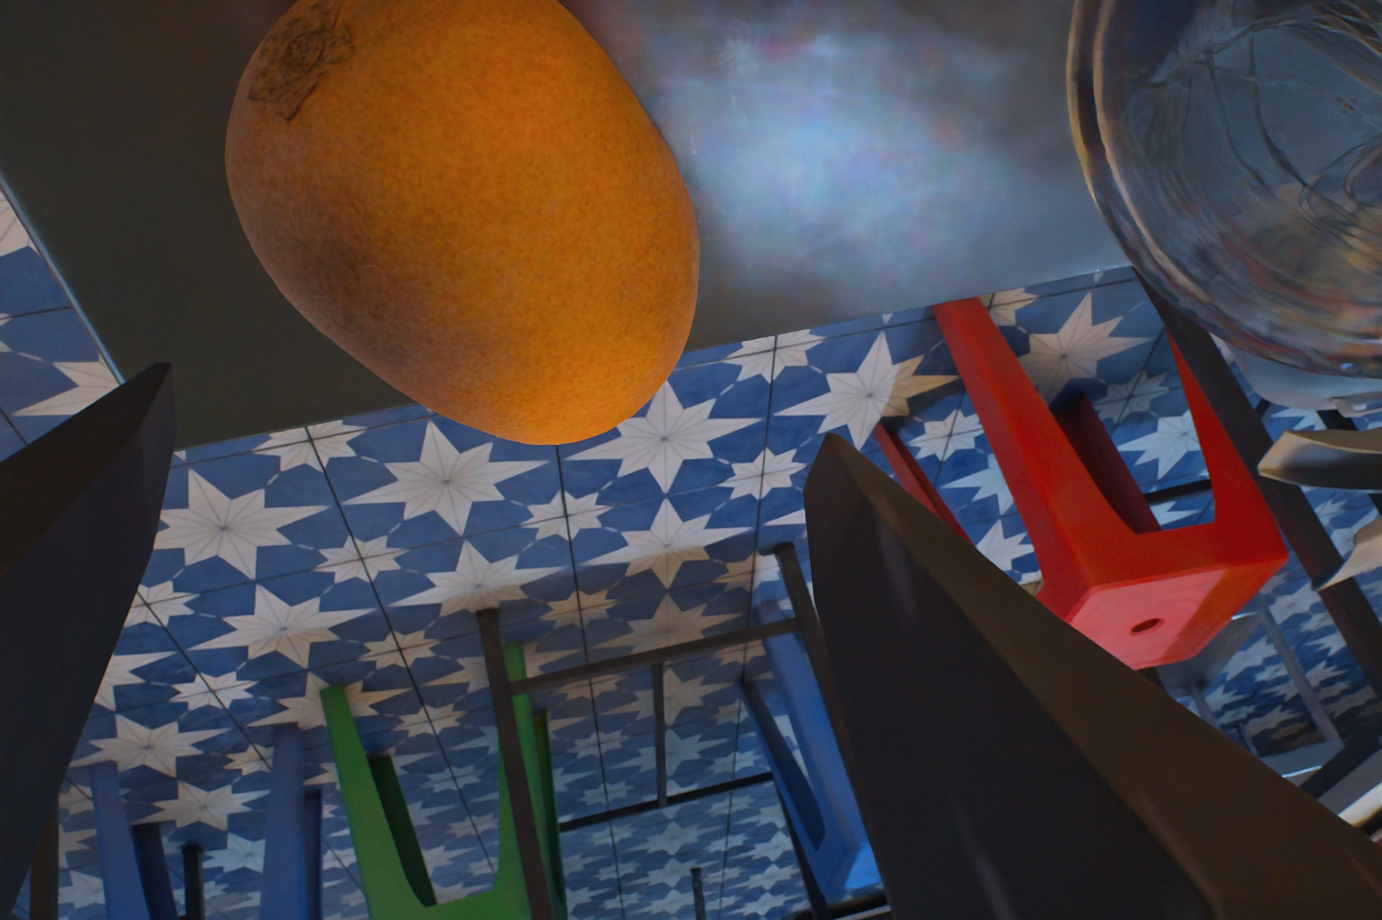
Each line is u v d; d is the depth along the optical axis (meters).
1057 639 0.119
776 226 0.207
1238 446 1.480
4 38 0.148
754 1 0.170
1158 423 2.125
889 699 0.134
